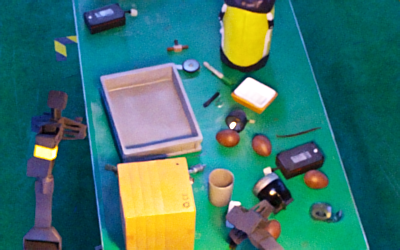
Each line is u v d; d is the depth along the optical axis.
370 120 4.322
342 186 3.138
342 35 4.646
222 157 3.232
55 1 4.882
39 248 2.661
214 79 3.442
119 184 2.957
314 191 3.131
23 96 4.508
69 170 4.236
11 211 4.121
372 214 4.021
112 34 3.601
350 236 3.022
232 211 2.780
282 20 3.604
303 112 3.332
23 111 4.453
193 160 3.231
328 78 4.484
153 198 2.893
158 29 3.605
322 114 3.322
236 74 3.452
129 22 3.635
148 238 2.949
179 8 3.667
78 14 3.674
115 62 3.515
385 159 4.188
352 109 4.366
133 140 3.283
